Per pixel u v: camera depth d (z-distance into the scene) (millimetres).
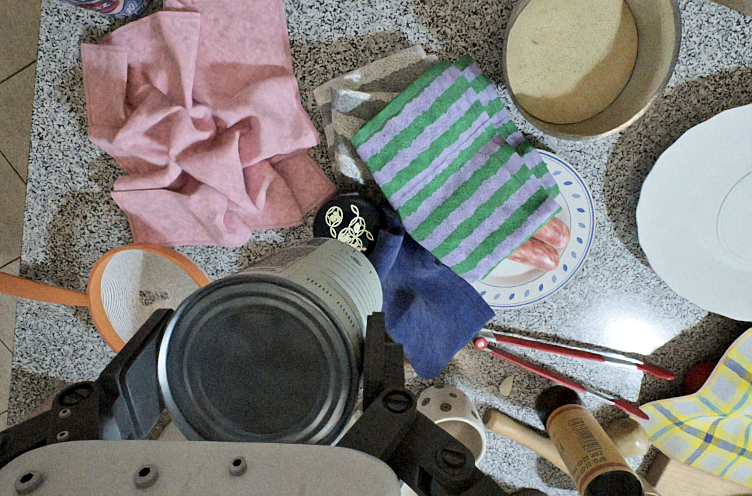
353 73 411
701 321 534
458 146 422
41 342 523
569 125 428
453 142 418
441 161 420
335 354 149
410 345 436
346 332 146
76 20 421
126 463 99
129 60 429
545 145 466
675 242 484
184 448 104
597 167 474
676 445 563
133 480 94
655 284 518
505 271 499
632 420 555
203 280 436
